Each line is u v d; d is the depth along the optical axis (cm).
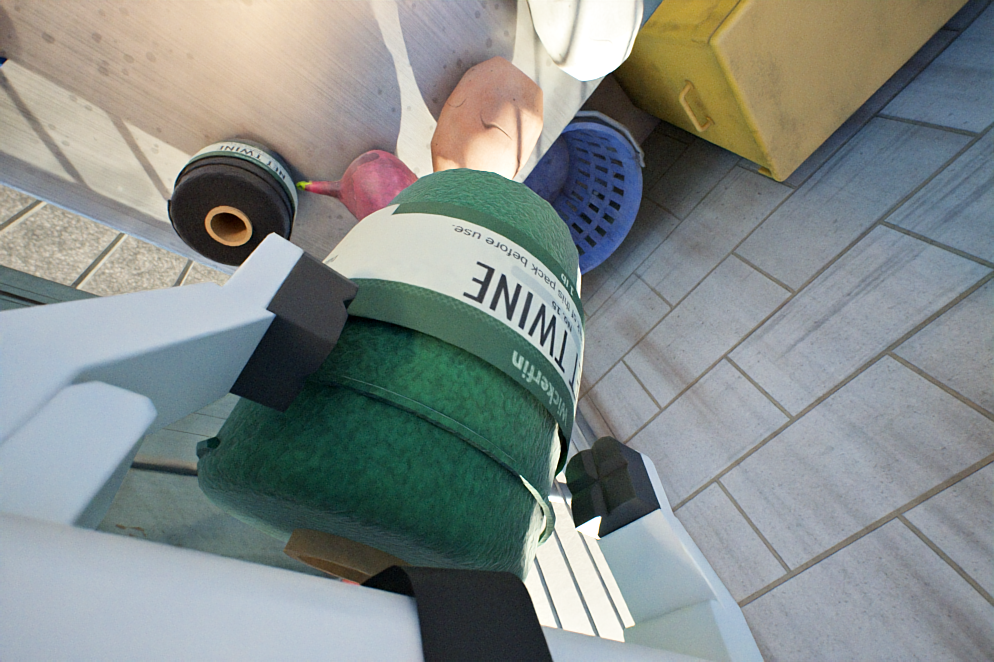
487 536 6.6
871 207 84.6
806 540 73.4
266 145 35.6
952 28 85.6
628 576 8.9
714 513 85.7
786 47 71.9
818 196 93.1
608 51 32.1
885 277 78.7
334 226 41.9
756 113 78.4
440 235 8.9
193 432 29.1
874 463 70.5
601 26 30.5
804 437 79.0
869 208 84.8
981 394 64.6
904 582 63.4
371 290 7.8
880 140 88.0
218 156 29.2
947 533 62.1
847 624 66.2
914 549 63.9
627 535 9.0
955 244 73.1
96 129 31.5
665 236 121.2
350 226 42.5
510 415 7.7
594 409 117.9
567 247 12.0
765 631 73.1
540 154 44.2
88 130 31.4
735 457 86.6
